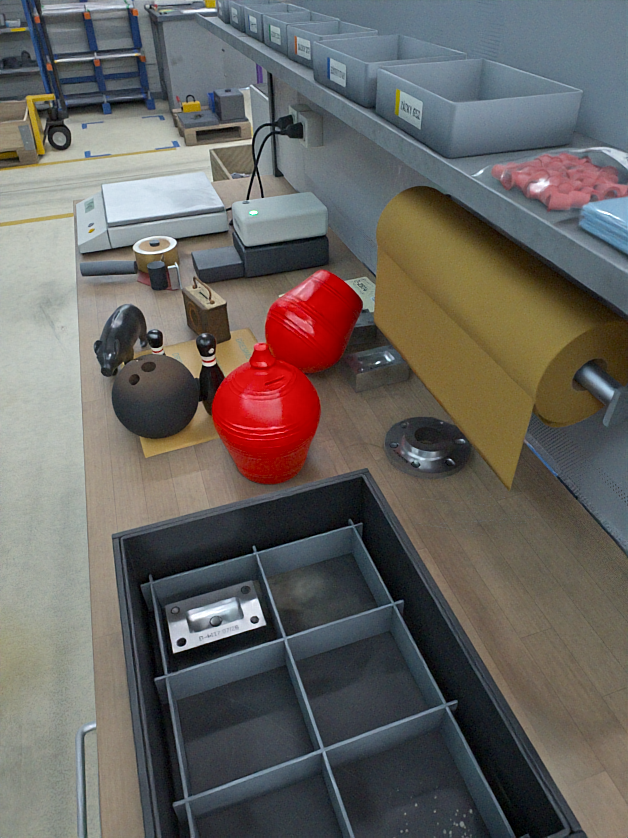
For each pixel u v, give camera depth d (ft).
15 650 5.335
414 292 2.628
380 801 1.787
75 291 10.610
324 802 1.789
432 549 2.512
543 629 2.215
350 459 2.945
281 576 2.415
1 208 13.937
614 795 1.790
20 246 12.209
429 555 2.489
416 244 2.536
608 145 1.991
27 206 13.984
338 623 2.070
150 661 2.056
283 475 2.769
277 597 2.340
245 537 2.309
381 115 2.342
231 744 1.924
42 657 5.277
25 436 7.600
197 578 2.279
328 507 2.359
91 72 21.264
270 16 3.760
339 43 2.883
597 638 2.181
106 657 2.181
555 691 2.037
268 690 2.057
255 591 2.219
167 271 4.593
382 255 2.878
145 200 5.123
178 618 2.142
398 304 2.821
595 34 2.014
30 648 5.346
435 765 1.858
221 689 2.064
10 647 5.359
